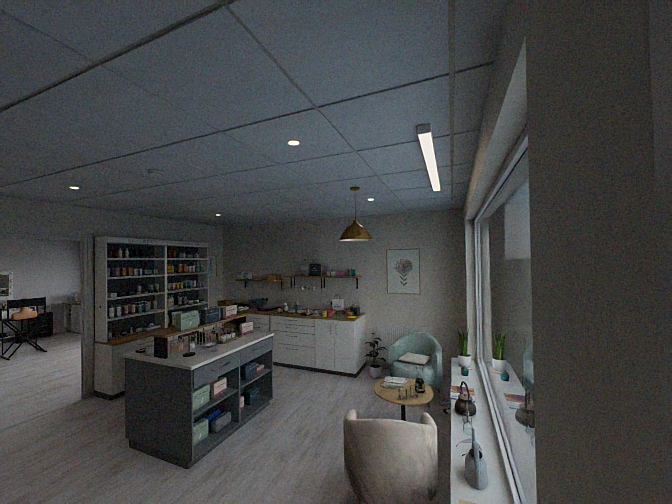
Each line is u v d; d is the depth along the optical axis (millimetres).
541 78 550
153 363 2630
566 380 458
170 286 4746
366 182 2785
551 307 521
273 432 2967
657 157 229
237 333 3533
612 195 317
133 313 4113
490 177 1804
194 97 1313
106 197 3244
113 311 3879
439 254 4376
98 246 3828
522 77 811
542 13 537
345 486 2242
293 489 2221
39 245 7203
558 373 493
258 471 2417
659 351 250
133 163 2161
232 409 3013
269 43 995
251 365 3304
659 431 252
